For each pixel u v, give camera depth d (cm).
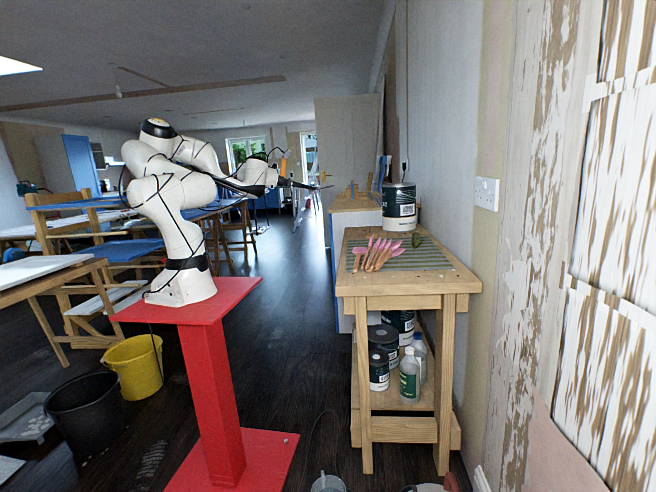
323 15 263.0
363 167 419.7
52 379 190.7
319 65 394.5
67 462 132.8
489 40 82.0
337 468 122.0
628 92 41.2
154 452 134.9
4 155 527.8
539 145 62.0
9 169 532.8
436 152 141.0
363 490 113.0
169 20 251.7
